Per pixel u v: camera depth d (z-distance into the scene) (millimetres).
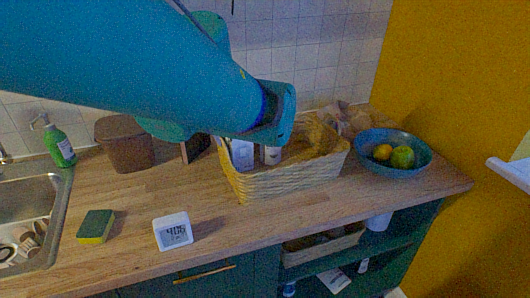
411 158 1002
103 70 150
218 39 516
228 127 356
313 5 1109
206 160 1087
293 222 863
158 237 746
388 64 1297
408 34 1166
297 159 1088
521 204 892
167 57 186
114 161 978
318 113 1242
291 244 1211
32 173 1014
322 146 1092
